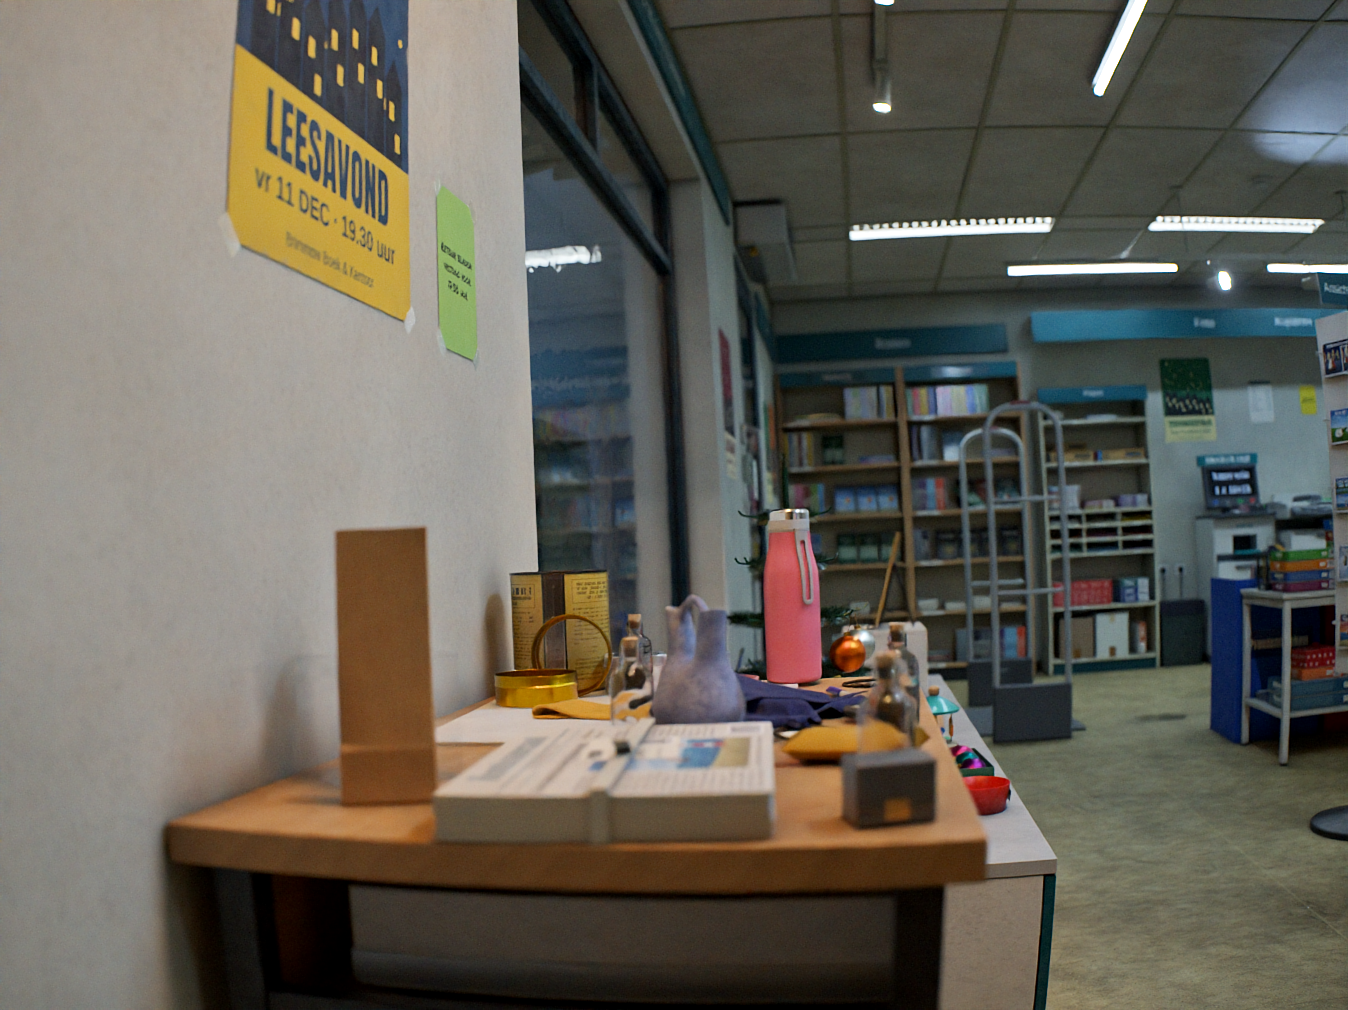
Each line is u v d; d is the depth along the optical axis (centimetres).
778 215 563.7
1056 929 245.4
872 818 69.4
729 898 76.8
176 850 77.5
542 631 147.2
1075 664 724.4
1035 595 763.8
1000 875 160.9
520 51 236.3
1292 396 715.3
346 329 114.7
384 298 124.4
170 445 82.8
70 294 70.8
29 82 65.1
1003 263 696.8
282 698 97.8
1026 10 335.6
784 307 813.7
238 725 90.1
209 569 87.5
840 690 132.2
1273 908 226.4
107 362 75.1
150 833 76.4
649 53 330.0
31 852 63.3
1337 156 437.4
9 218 64.2
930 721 110.1
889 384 792.5
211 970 81.8
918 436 786.6
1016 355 771.5
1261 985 185.2
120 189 76.3
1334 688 369.5
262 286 97.6
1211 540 691.0
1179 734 466.6
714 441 433.8
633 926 78.1
